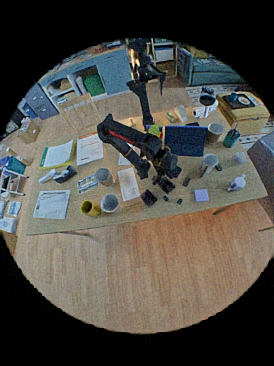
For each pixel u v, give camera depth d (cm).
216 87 222.5
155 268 123.4
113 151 95.2
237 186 66.3
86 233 146.7
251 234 120.5
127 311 110.1
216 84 226.8
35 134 239.4
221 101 146.6
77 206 81.4
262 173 89.8
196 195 71.9
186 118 94.6
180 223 137.3
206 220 134.3
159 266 123.7
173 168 53.0
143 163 69.4
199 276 114.3
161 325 100.1
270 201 90.9
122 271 126.5
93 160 93.7
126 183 82.6
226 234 125.3
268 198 92.1
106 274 127.2
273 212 90.8
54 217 80.1
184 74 222.2
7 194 191.9
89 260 135.3
